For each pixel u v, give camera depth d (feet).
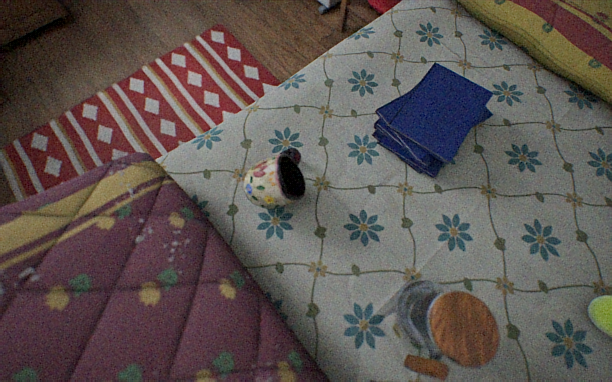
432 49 2.025
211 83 3.921
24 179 3.370
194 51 4.133
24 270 0.988
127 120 3.694
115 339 0.941
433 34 2.064
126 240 1.103
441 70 1.649
